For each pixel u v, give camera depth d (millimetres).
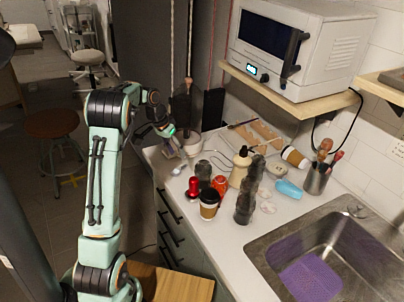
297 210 968
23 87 3437
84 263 475
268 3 815
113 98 435
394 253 857
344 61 833
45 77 3700
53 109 2016
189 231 1052
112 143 444
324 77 827
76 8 3235
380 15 820
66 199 2089
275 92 902
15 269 428
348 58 832
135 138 725
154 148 1187
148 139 2374
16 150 2491
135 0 1791
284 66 746
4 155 2428
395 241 890
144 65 1968
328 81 851
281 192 1026
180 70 1489
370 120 928
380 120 900
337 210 978
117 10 2175
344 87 914
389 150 898
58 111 1999
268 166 1100
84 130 2807
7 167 2313
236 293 727
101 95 435
